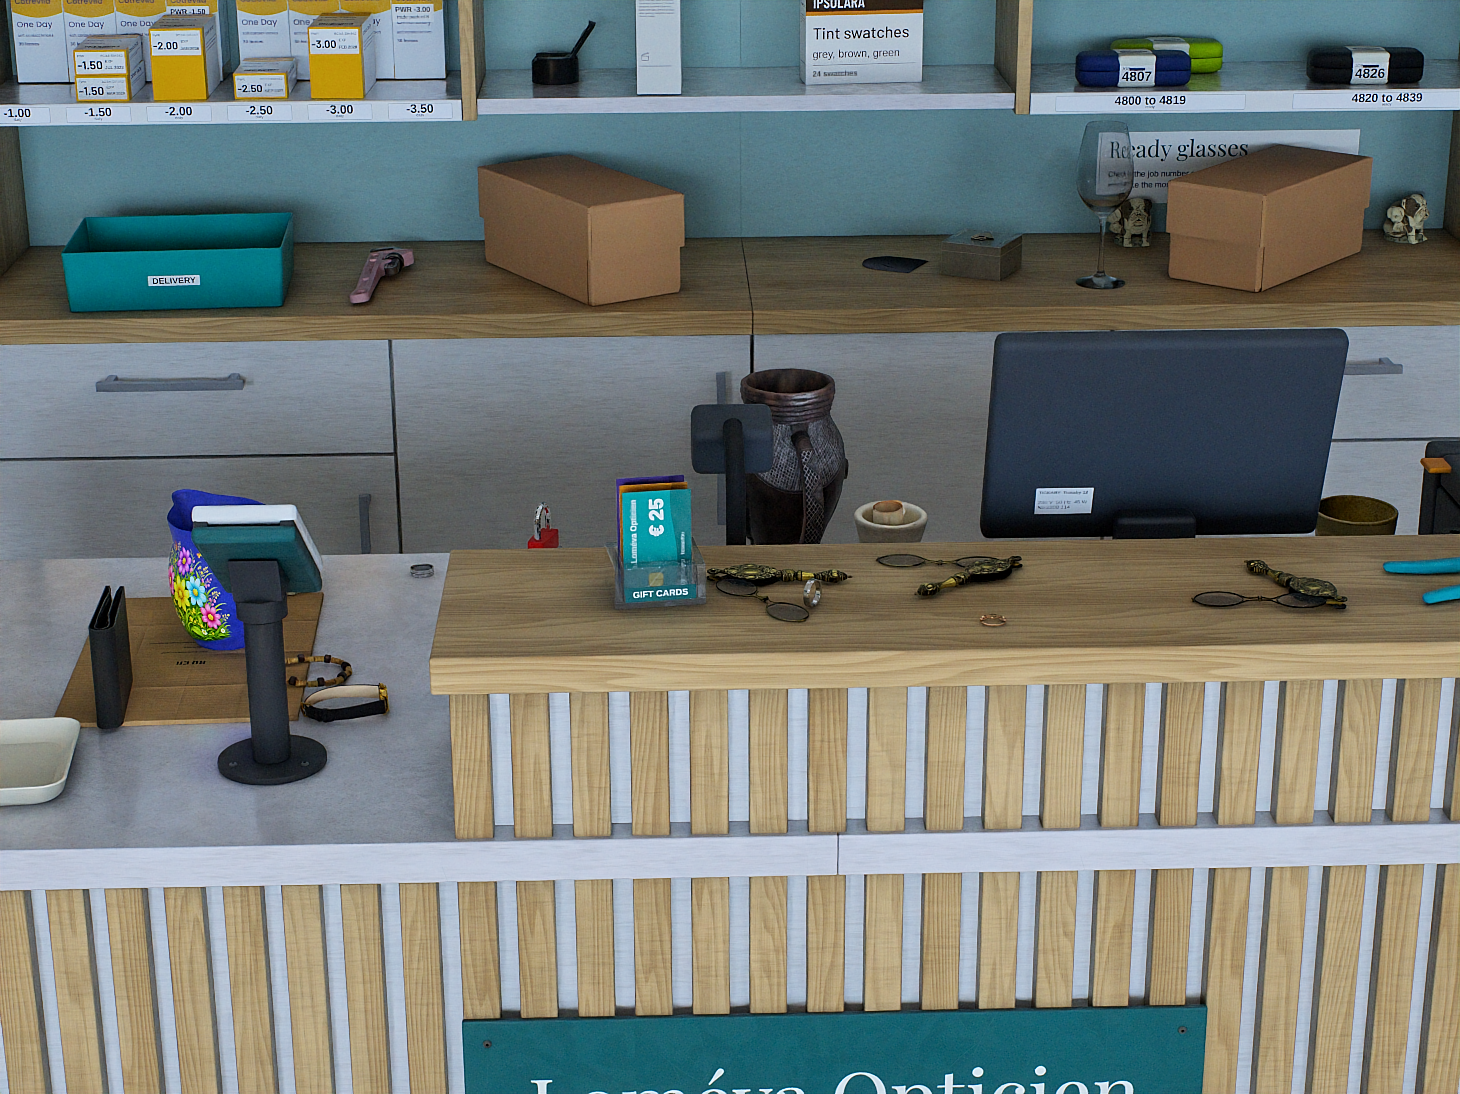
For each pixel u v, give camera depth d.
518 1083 2.121
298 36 3.815
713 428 2.294
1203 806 2.084
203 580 2.360
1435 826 2.064
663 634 2.007
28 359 3.621
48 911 2.062
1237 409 2.252
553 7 3.889
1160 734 2.053
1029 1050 2.124
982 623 2.020
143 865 2.043
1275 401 2.248
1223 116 3.974
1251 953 2.131
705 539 3.740
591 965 2.092
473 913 2.073
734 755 2.057
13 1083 2.114
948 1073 2.129
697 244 3.974
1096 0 3.908
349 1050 2.137
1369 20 3.931
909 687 2.041
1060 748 2.039
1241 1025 2.154
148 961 2.081
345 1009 2.124
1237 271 3.691
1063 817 2.059
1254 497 2.311
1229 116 3.974
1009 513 2.314
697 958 2.093
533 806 2.043
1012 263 3.792
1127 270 3.809
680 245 3.675
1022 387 2.231
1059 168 3.994
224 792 2.131
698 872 2.059
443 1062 2.119
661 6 3.668
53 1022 2.121
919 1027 2.114
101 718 2.240
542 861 2.051
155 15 3.798
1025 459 2.278
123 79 3.683
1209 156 3.994
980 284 3.738
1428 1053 2.143
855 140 3.970
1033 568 2.136
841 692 2.017
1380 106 3.729
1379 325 3.645
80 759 2.193
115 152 3.944
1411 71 3.753
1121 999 2.117
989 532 2.327
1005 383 2.228
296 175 3.964
